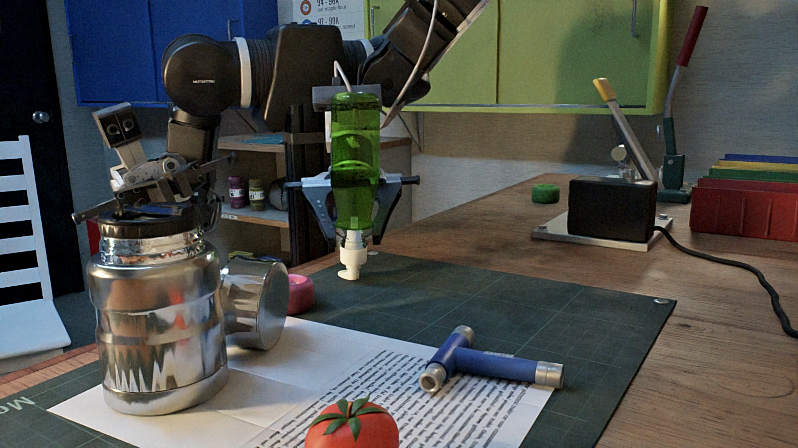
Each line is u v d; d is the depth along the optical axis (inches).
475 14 30.77
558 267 32.26
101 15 119.03
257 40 35.40
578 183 36.15
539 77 75.32
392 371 20.69
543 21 73.73
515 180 86.93
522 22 75.14
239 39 34.70
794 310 25.87
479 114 87.97
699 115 72.64
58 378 20.58
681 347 22.50
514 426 17.30
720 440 16.72
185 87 33.28
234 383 20.02
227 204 101.75
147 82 115.39
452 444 16.49
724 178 42.20
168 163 25.88
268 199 97.75
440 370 19.24
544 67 74.74
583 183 35.99
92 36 121.91
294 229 38.60
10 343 67.36
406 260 33.50
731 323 24.61
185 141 35.14
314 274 31.31
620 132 77.67
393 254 34.70
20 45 122.75
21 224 126.60
